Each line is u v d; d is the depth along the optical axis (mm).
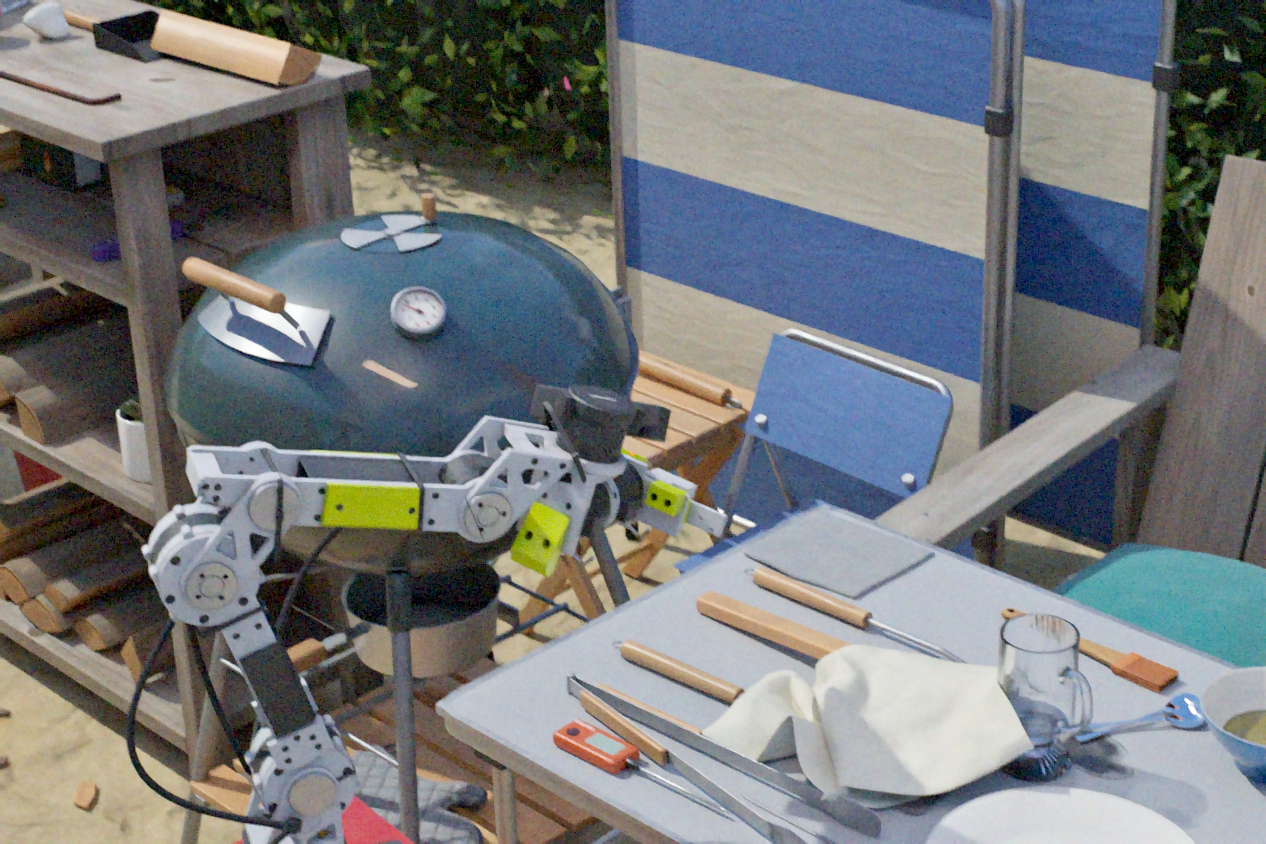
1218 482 3241
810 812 2079
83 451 3328
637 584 3892
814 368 3351
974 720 2108
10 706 3590
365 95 5979
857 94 3330
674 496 2028
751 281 3615
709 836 2049
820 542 2552
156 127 2890
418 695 3233
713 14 3487
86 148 2867
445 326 2580
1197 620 2827
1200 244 4167
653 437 1984
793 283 3548
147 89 3044
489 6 5420
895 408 3242
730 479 3808
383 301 2599
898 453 3230
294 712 1935
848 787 2064
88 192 3372
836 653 2233
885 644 2349
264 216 3250
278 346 2575
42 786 3380
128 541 3705
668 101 3624
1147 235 3428
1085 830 2024
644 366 3624
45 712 3571
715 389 3533
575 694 2266
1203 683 2262
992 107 3145
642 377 3645
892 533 2573
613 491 2008
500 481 1923
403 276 2631
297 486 1860
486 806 2967
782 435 3380
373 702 2836
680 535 4047
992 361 3301
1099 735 2176
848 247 3440
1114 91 3401
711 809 2087
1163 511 3293
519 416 2573
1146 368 3307
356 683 3471
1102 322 3554
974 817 2031
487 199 5725
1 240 3223
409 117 5575
